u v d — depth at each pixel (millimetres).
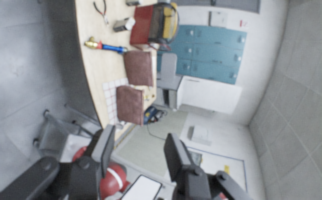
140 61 552
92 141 64
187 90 2125
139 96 547
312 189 385
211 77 1798
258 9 1208
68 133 518
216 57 1606
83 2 273
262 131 1674
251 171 1369
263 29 1344
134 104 566
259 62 1654
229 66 1592
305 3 555
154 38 533
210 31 1447
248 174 1336
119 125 640
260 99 1949
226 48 1470
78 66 940
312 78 676
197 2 1613
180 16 1877
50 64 673
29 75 531
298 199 477
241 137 2063
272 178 1005
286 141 990
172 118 2682
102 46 415
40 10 441
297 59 923
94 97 463
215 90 1888
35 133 628
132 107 575
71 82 910
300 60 865
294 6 769
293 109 977
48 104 726
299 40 838
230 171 1443
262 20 1276
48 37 585
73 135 535
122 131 733
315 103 620
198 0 1586
